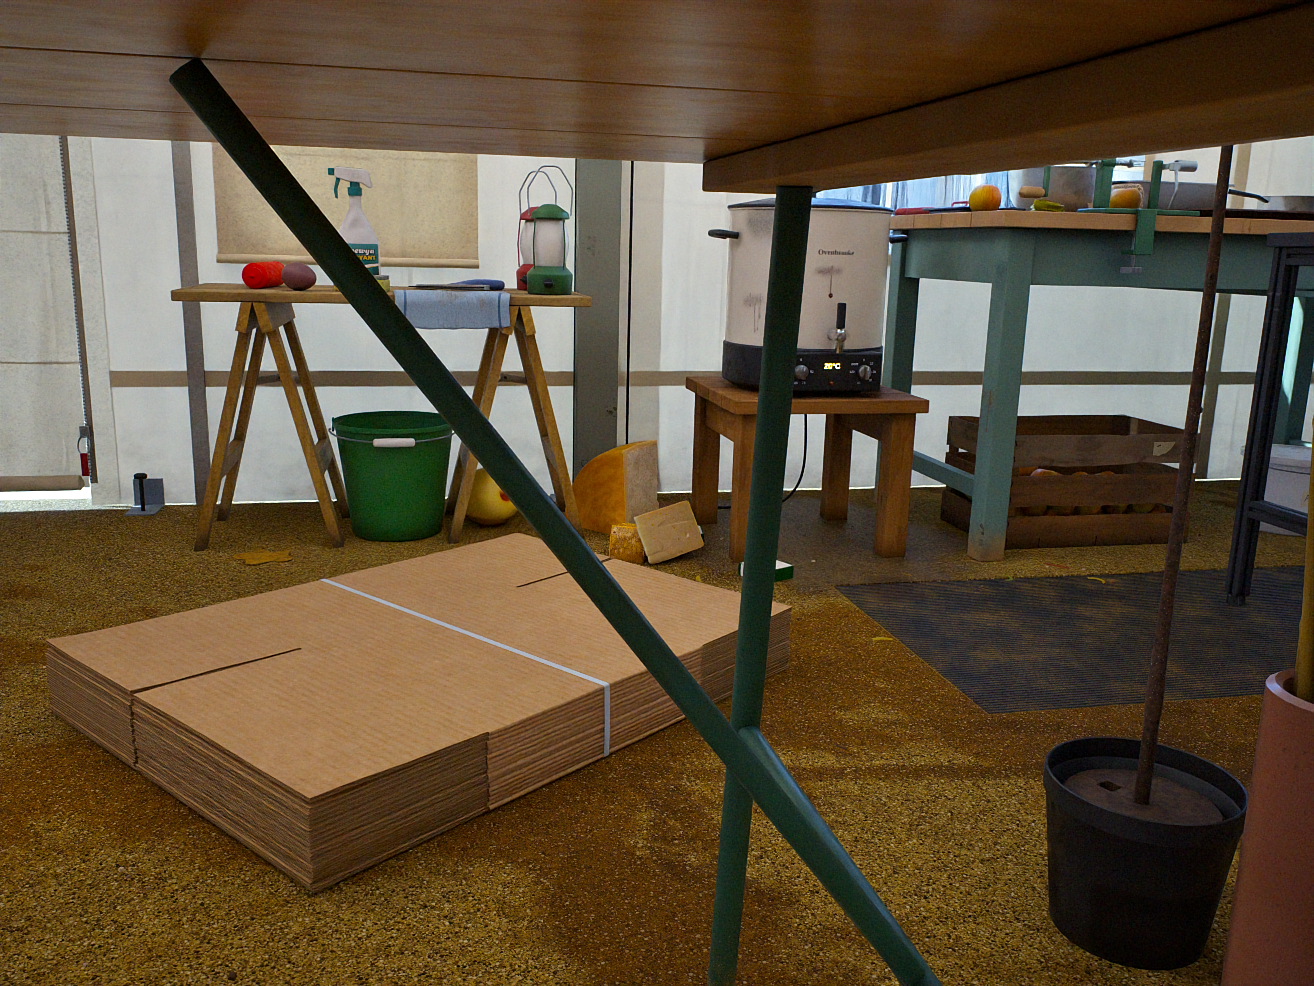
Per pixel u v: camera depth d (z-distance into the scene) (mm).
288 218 419
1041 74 382
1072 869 1081
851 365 2361
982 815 1347
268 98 516
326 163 2676
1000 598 2204
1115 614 2122
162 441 2748
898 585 2271
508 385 2902
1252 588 2314
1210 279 994
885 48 349
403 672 1469
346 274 427
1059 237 2336
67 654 1488
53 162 2557
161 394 2723
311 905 1130
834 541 2600
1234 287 2454
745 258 2386
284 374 2336
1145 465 2807
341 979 1019
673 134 632
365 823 1185
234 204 2647
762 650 834
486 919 1114
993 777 1446
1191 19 295
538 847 1250
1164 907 1038
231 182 2635
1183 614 2134
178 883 1163
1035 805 1375
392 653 1536
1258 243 2443
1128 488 2602
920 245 2736
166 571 2235
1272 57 280
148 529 2548
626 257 2897
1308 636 789
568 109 528
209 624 1629
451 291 2466
